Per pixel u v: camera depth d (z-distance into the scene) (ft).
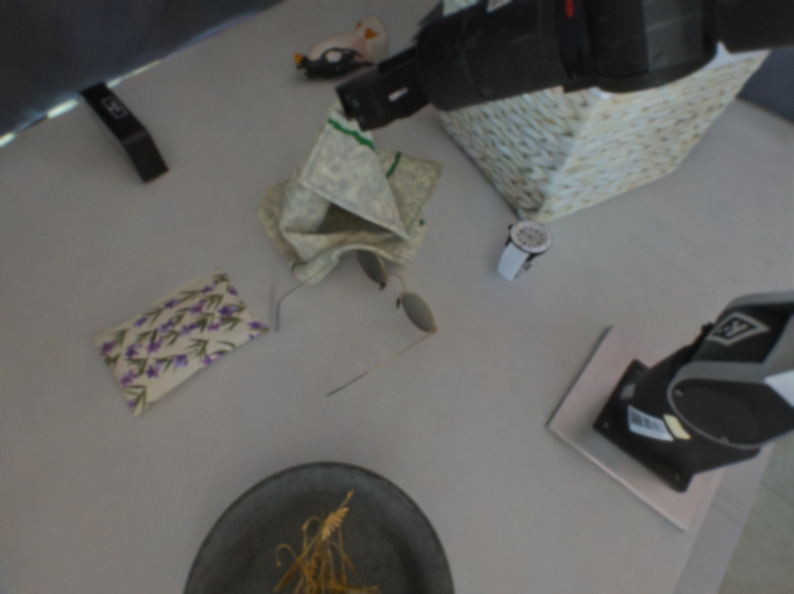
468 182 1.807
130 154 1.610
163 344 1.292
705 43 0.606
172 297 1.401
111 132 1.589
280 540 1.076
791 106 2.064
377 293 1.518
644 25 0.624
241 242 1.613
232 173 1.793
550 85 0.795
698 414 0.926
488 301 1.516
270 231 1.609
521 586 1.088
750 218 1.759
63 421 1.261
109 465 1.204
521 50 0.747
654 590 1.089
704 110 1.508
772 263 1.643
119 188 1.735
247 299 1.490
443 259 1.601
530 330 1.463
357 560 1.083
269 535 1.060
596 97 1.170
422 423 1.293
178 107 2.003
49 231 1.615
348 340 1.424
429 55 0.865
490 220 1.705
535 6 0.707
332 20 2.431
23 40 1.733
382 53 2.122
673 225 1.724
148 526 1.130
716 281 1.590
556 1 0.694
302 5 2.508
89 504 1.151
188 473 1.201
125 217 1.659
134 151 1.613
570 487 1.213
